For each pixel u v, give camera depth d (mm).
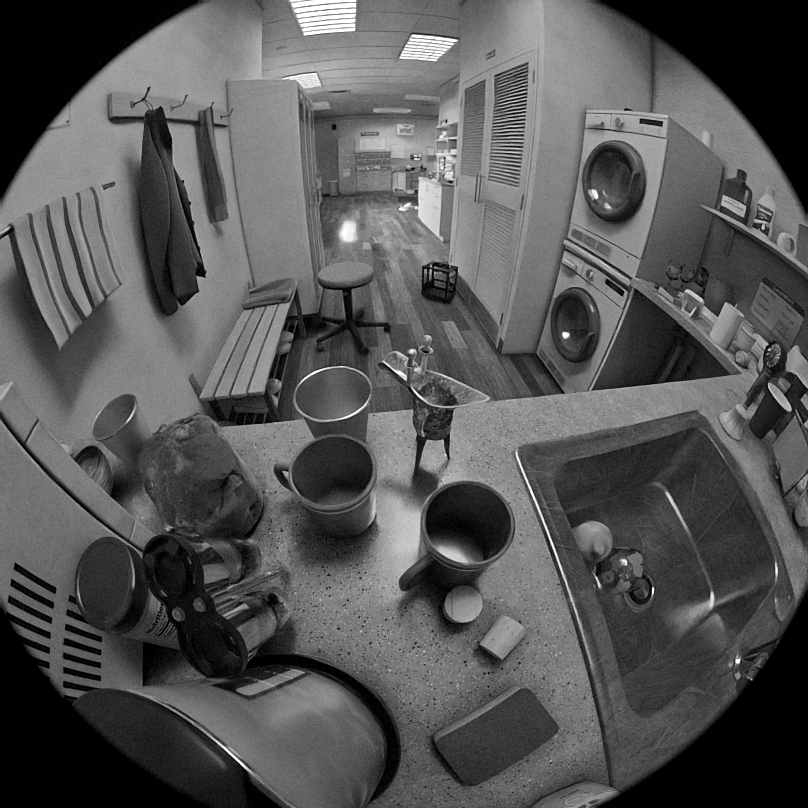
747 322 748
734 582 268
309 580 276
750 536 264
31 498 104
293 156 1434
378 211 6218
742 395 497
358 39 1827
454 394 318
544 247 1569
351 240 4262
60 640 77
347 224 5179
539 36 647
